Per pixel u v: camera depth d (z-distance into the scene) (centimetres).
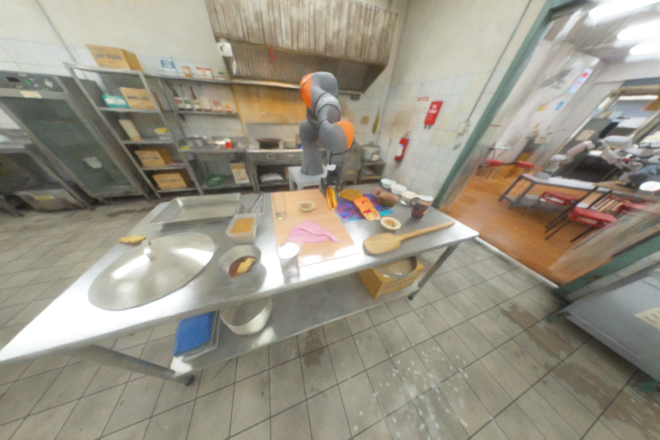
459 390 91.7
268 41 167.1
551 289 151.3
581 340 116.5
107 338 42.1
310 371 95.1
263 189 302.8
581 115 504.6
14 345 37.8
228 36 156.4
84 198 219.1
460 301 136.6
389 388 90.9
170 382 88.4
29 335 39.5
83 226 190.7
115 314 44.3
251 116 259.5
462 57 187.6
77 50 175.5
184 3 179.1
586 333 120.6
